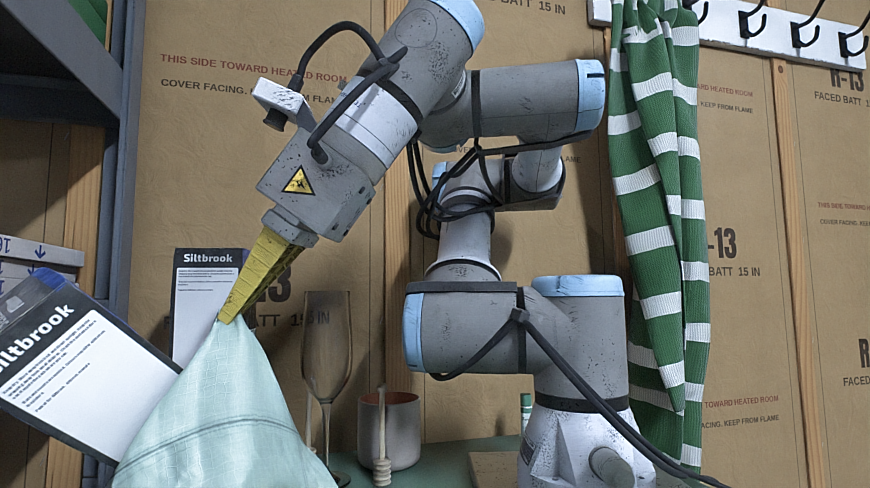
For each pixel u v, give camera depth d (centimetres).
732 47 89.6
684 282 66.6
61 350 26.1
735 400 82.0
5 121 55.7
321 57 67.5
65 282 26.1
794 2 97.1
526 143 45.8
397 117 32.9
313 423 62.0
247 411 31.1
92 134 57.9
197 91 62.2
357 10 69.8
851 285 93.1
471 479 51.2
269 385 33.8
